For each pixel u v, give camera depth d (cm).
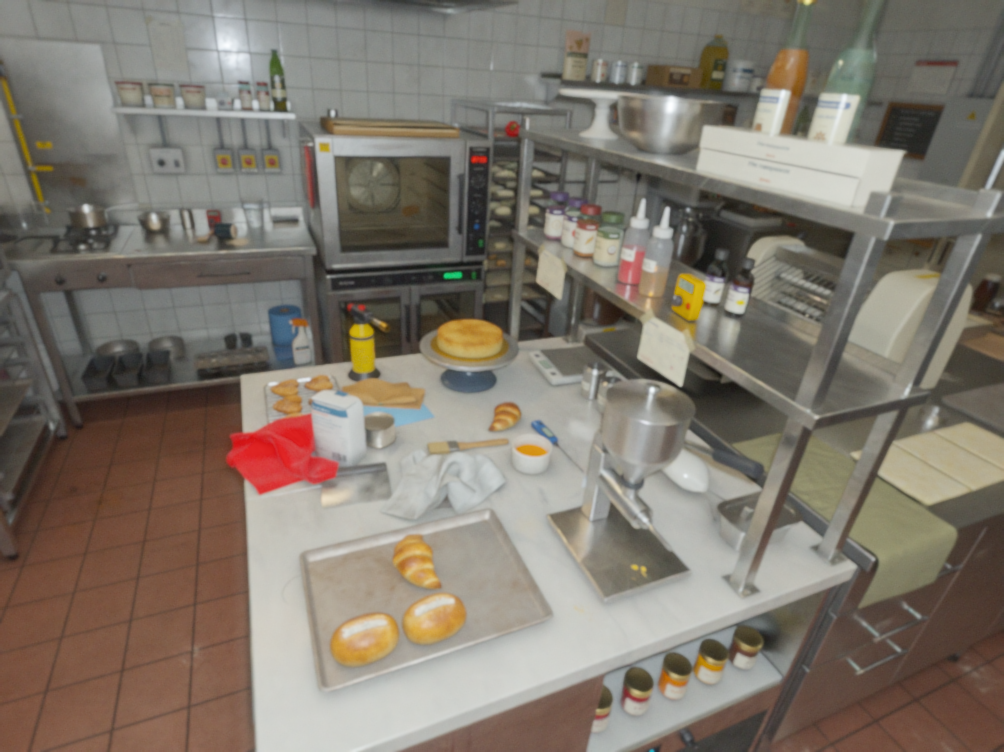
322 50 304.6
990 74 373.6
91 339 326.2
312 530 116.0
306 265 297.5
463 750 94.0
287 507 121.5
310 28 298.1
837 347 84.2
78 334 315.7
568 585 107.5
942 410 172.7
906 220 74.5
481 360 161.8
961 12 386.7
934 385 187.6
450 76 335.3
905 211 80.4
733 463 93.5
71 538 227.3
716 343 110.4
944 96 402.4
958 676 197.4
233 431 298.8
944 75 400.0
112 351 327.0
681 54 385.0
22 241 270.6
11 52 258.3
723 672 135.9
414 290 305.8
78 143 282.5
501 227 337.3
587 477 118.4
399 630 96.5
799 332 118.2
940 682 194.8
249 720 169.3
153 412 309.7
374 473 131.7
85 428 293.0
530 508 126.0
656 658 138.1
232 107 299.6
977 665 201.6
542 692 91.4
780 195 88.2
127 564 217.6
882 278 188.4
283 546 111.7
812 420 88.3
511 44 340.3
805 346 111.8
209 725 167.4
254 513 119.3
